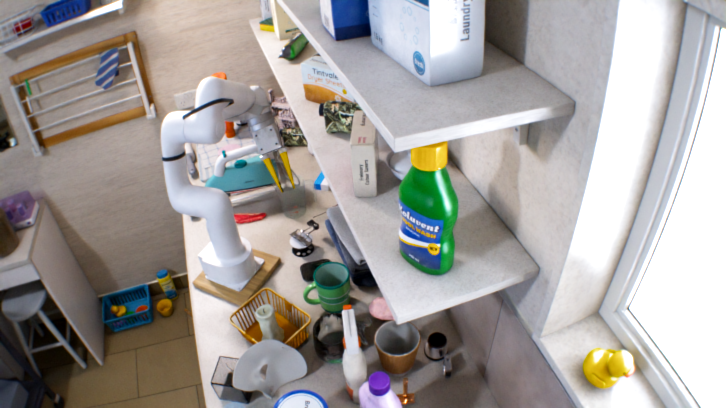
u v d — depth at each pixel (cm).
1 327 208.8
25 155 186.5
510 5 63.8
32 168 191.5
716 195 51.6
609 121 52.2
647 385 68.4
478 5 55.8
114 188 213.3
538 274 77.6
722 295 53.1
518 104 56.6
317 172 177.0
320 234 152.4
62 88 175.9
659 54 48.0
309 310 130.4
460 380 110.4
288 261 144.7
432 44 57.2
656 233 64.0
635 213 66.1
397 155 93.3
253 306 125.1
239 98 121.4
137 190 218.2
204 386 114.1
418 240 74.7
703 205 54.5
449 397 107.3
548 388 79.3
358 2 72.2
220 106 114.1
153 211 228.0
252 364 109.1
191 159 185.7
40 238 187.9
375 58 69.2
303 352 120.4
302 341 122.2
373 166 88.6
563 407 74.9
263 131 136.8
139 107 193.2
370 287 134.9
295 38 147.7
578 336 78.4
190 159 185.3
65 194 205.7
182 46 184.6
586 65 52.6
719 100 46.9
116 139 199.3
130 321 238.5
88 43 169.0
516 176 77.2
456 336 120.1
